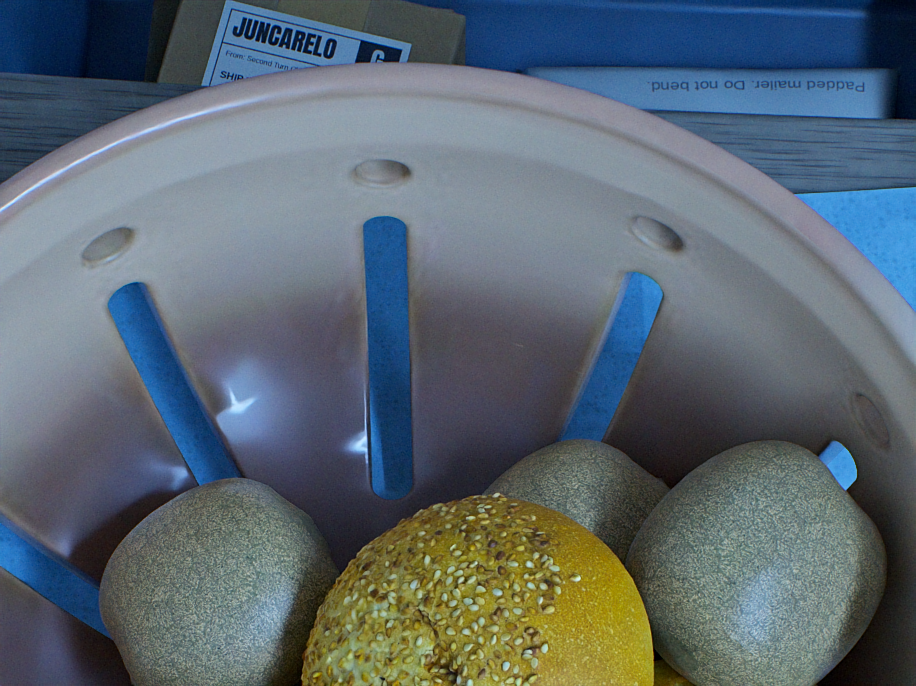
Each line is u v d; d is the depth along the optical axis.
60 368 0.536
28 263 0.503
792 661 0.496
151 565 0.521
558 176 0.511
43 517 0.547
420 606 0.484
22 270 0.503
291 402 0.560
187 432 0.579
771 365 0.526
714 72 1.535
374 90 0.496
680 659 0.501
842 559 0.496
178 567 0.518
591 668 0.473
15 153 0.597
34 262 0.504
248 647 0.515
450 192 0.526
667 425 0.551
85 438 0.548
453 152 0.511
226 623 0.513
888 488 0.513
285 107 0.498
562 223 0.527
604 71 1.539
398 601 0.488
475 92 0.495
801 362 0.517
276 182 0.519
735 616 0.489
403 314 0.586
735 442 0.543
